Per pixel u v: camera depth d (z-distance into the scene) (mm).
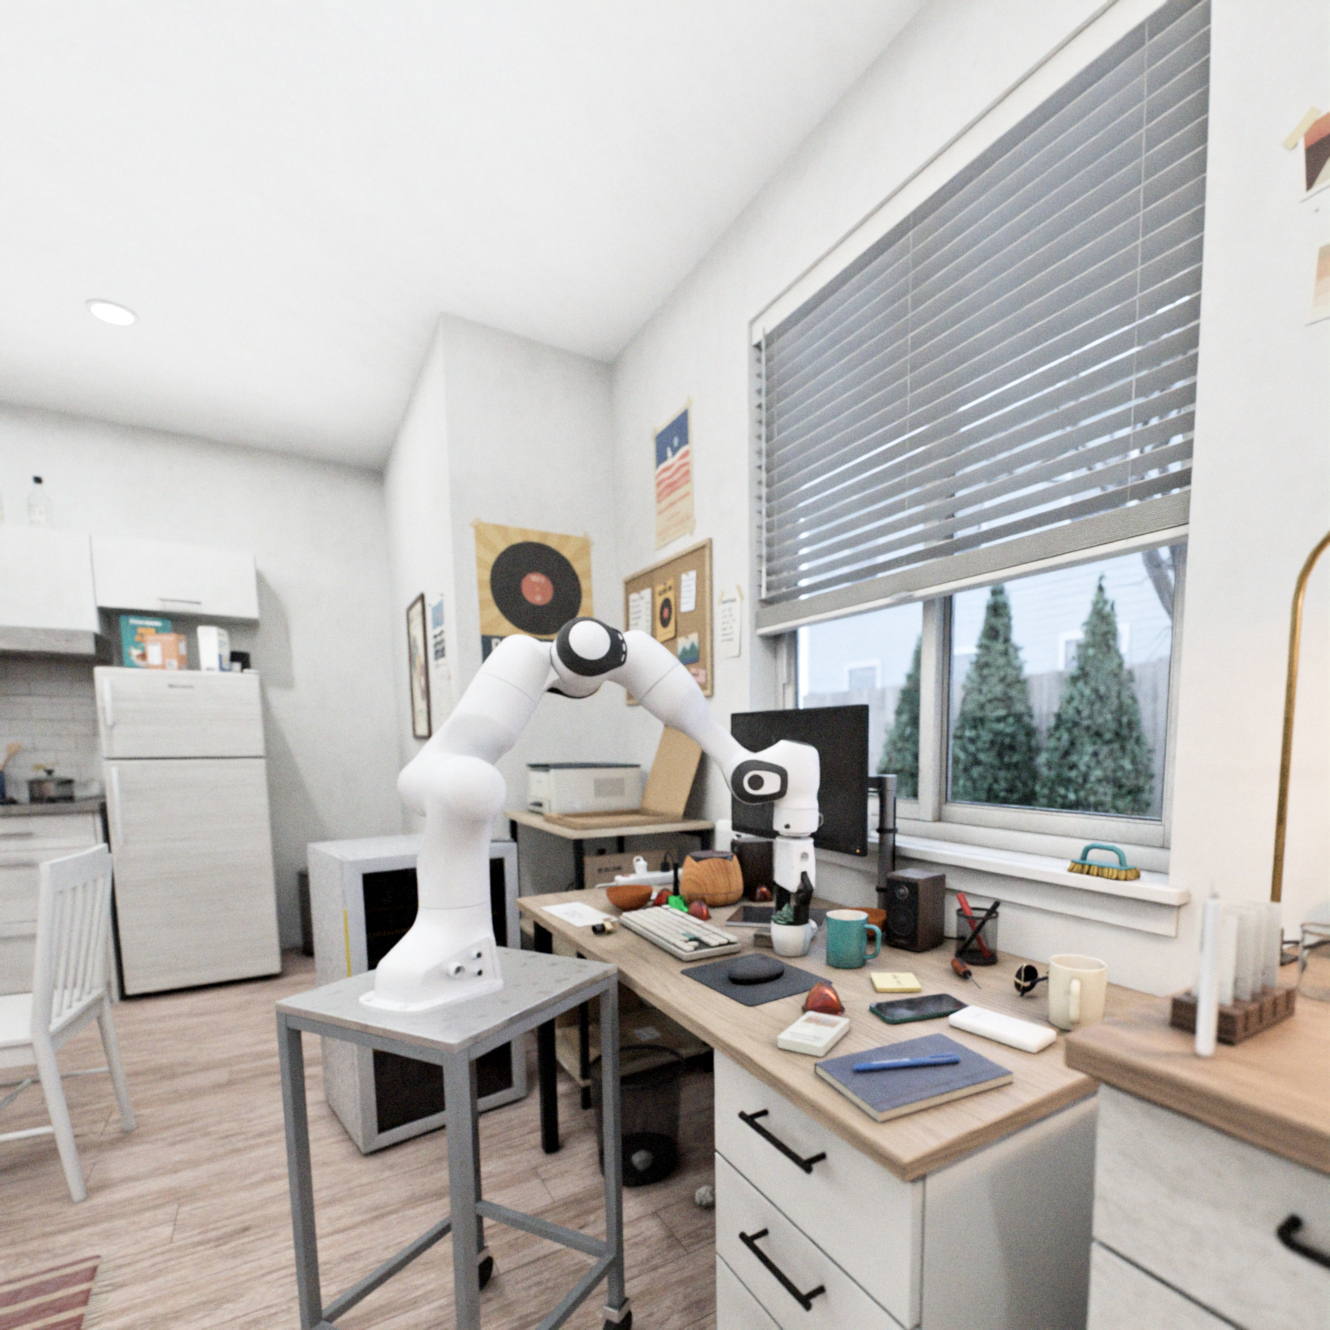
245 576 3529
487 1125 2165
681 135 1834
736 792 1356
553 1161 1979
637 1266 1581
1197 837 1147
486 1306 1469
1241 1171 561
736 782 1349
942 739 1762
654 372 2622
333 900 2025
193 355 2866
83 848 3078
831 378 1883
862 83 1663
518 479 2777
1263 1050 620
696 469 2409
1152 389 1225
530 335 2737
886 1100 823
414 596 3442
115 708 3070
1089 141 1248
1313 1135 497
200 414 3385
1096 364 1308
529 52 1605
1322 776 1004
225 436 3631
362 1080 1974
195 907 3280
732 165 1931
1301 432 1000
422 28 1545
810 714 1607
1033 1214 888
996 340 1468
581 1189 1854
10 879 2956
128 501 3508
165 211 2076
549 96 1719
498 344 2698
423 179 1974
